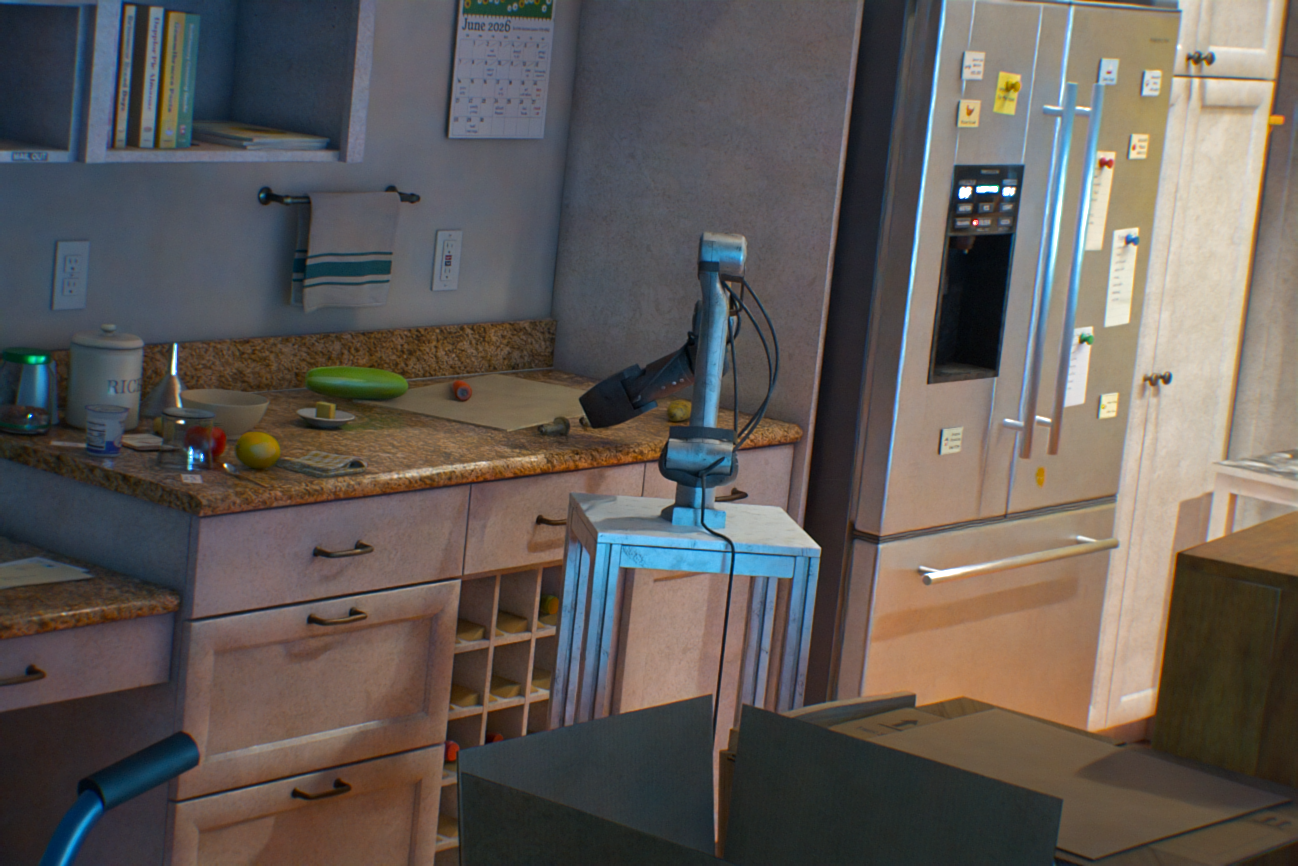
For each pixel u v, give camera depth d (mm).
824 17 5762
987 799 3449
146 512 4732
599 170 6122
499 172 6024
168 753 2478
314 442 5159
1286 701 3851
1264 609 3855
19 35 4812
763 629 5246
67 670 4549
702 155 5960
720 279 5139
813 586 4956
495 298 6085
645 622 5597
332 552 4858
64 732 4884
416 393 5731
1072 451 6323
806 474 5868
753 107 5877
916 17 5686
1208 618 3894
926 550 5948
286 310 5631
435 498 5077
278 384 5619
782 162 5844
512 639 5346
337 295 5619
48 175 5131
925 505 5915
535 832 3216
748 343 5922
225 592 4732
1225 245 7103
